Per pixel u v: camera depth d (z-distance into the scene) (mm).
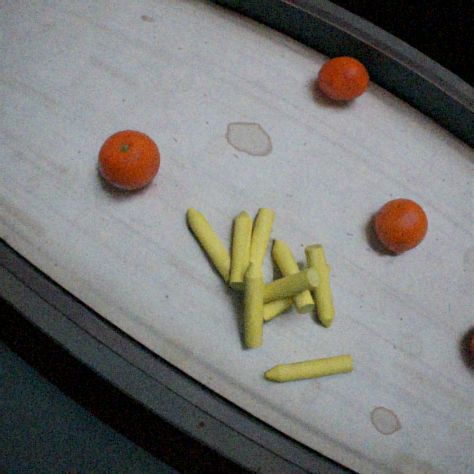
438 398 463
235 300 484
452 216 512
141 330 474
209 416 399
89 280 485
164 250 494
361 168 522
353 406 461
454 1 1802
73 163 515
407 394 464
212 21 567
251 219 504
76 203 504
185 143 523
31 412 251
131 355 407
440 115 529
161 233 498
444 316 484
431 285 492
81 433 280
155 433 1346
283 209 508
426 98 519
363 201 512
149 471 292
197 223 483
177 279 487
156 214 503
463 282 494
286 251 476
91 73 544
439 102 509
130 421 1352
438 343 477
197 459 1331
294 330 478
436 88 491
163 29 562
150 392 403
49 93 537
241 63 551
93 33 561
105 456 266
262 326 457
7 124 527
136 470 277
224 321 479
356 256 498
